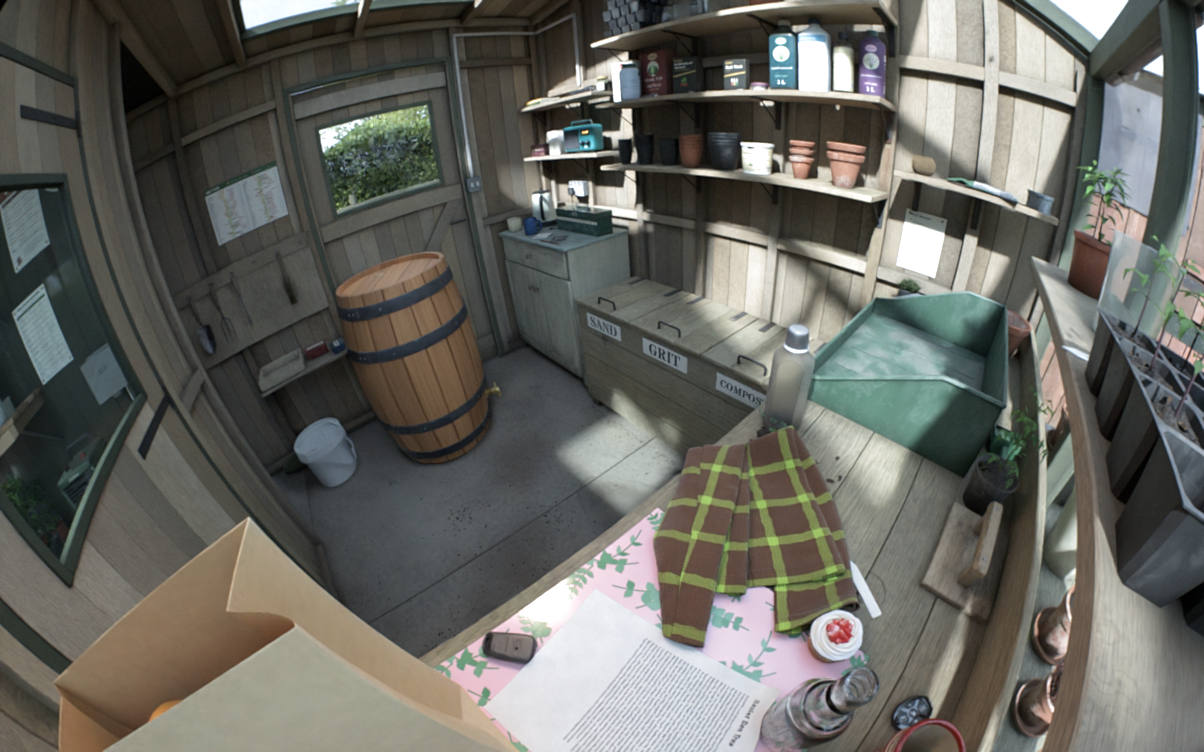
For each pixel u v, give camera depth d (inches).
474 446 79.65
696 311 67.77
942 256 41.38
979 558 14.76
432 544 59.68
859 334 39.49
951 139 33.28
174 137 32.12
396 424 67.53
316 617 7.38
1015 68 22.09
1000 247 34.47
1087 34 11.63
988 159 30.17
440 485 70.80
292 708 4.41
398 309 57.17
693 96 47.82
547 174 95.23
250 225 52.62
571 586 19.57
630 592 19.16
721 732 12.83
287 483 70.07
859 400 27.48
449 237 86.40
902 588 17.10
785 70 39.09
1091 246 11.15
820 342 57.36
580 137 74.16
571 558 21.13
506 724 13.36
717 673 15.19
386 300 55.71
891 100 35.68
